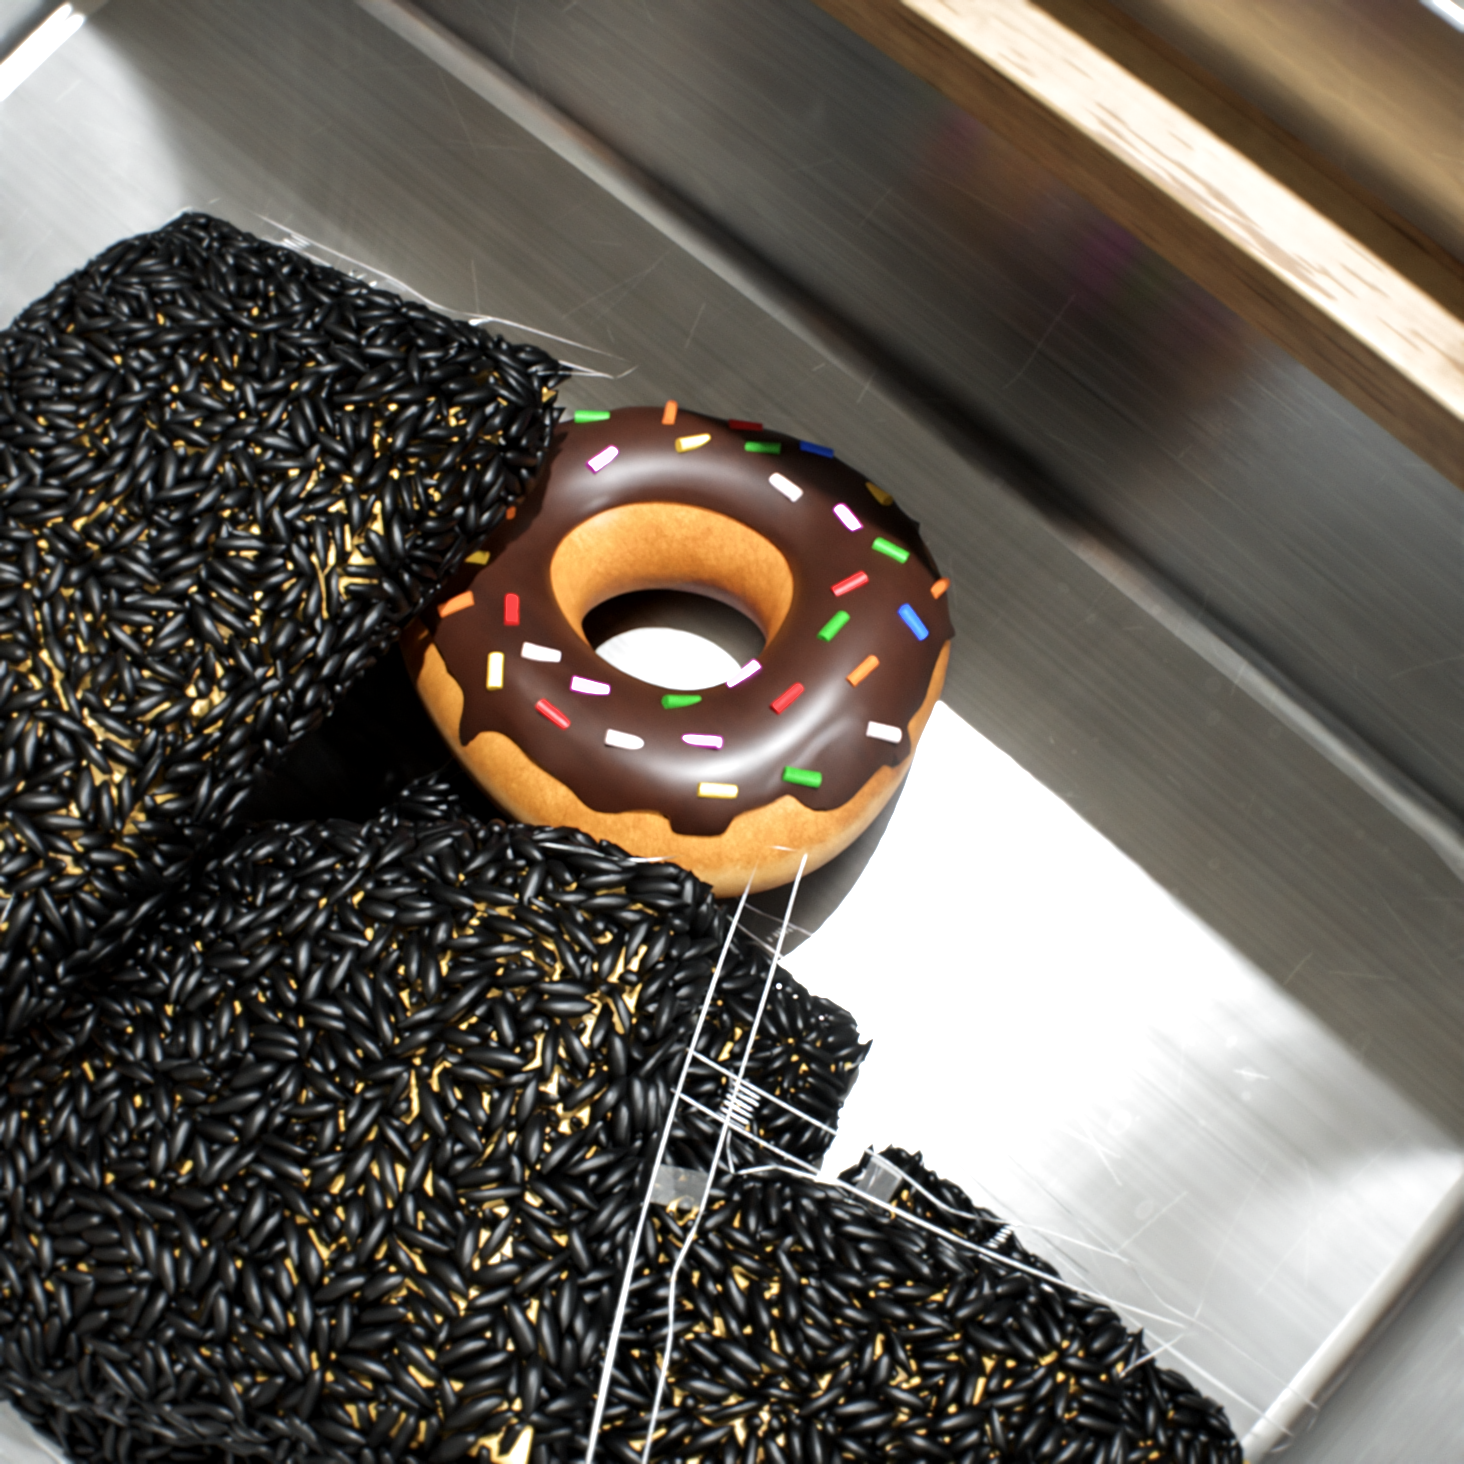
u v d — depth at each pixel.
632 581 0.394
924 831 0.403
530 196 0.434
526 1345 0.273
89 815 0.305
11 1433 0.387
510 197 0.435
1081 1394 0.306
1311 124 0.253
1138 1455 0.346
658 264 0.430
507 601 0.360
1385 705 0.378
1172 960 0.396
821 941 0.387
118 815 0.308
